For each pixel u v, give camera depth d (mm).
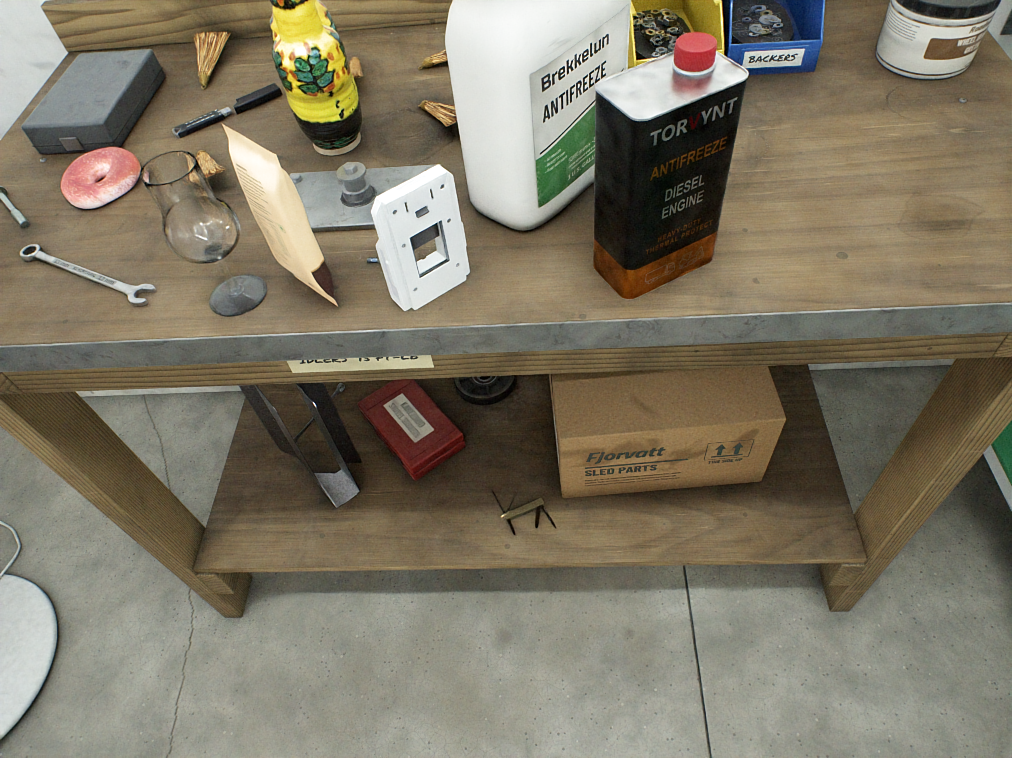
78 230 813
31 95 1171
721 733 1247
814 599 1375
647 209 593
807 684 1284
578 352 756
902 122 805
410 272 654
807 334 670
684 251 661
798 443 1314
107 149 861
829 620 1349
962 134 782
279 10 707
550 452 1348
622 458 1184
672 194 596
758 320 656
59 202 850
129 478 1094
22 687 1376
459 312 683
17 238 814
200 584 1307
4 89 1164
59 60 1122
